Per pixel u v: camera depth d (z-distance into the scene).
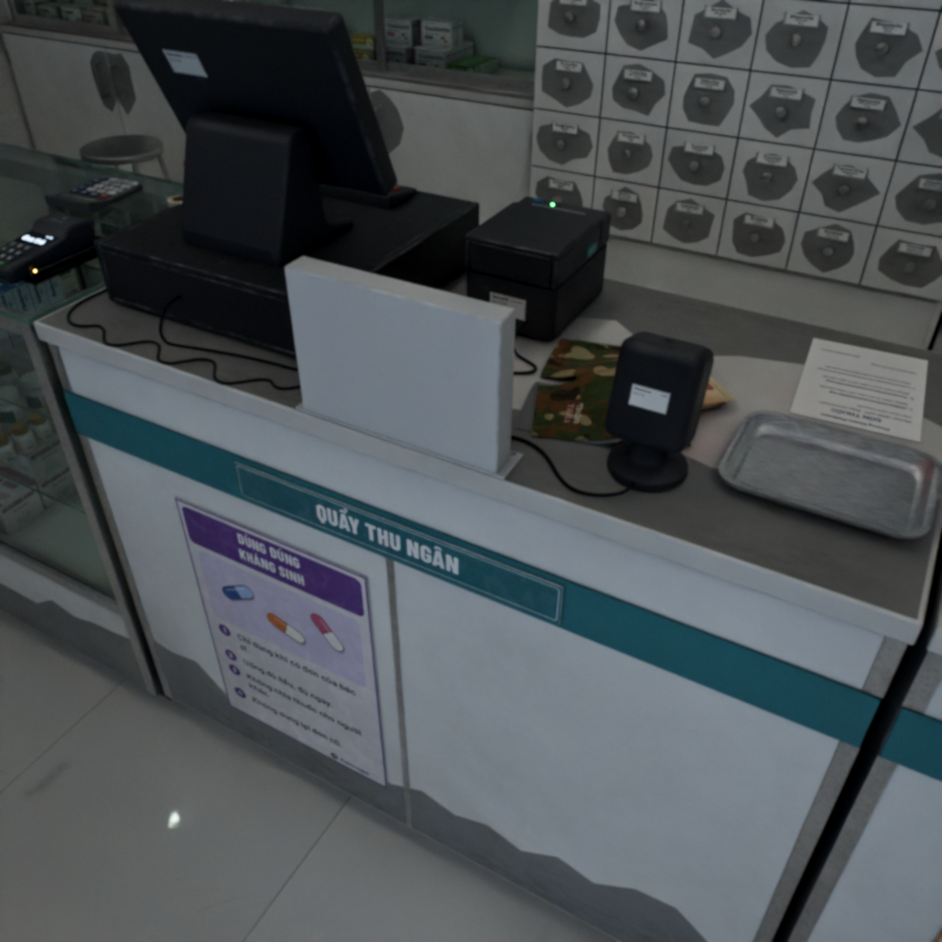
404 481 1.046
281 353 1.173
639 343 0.868
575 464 0.972
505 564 1.028
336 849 1.582
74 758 1.735
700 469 0.964
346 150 1.136
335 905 1.501
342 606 1.258
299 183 1.139
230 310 1.163
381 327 0.920
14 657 1.944
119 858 1.569
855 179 2.170
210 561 1.380
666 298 1.308
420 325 0.892
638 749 1.098
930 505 0.882
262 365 1.148
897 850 0.964
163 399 1.208
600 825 1.233
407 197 1.360
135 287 1.239
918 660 0.852
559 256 1.110
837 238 2.265
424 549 1.086
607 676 1.052
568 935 1.460
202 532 1.344
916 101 2.017
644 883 1.257
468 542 1.046
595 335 1.214
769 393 1.092
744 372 1.133
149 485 1.354
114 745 1.760
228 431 1.172
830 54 2.053
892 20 1.958
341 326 0.949
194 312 1.203
